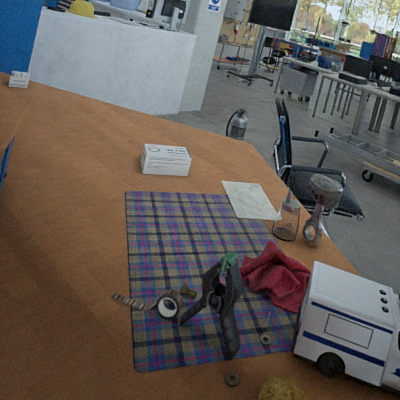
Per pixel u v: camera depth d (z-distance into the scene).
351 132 6.201
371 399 0.636
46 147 1.208
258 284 0.824
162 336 0.651
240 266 0.880
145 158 1.201
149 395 0.553
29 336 0.594
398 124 7.880
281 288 0.817
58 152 1.195
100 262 0.784
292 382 0.591
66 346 0.594
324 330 0.652
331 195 0.996
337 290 0.680
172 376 0.589
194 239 0.935
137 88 4.297
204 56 5.109
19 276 0.700
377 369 0.639
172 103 4.742
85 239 0.840
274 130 5.216
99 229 0.885
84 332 0.624
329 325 0.650
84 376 0.557
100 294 0.706
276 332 0.720
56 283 0.705
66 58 3.610
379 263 2.678
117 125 1.538
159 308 0.688
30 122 1.359
